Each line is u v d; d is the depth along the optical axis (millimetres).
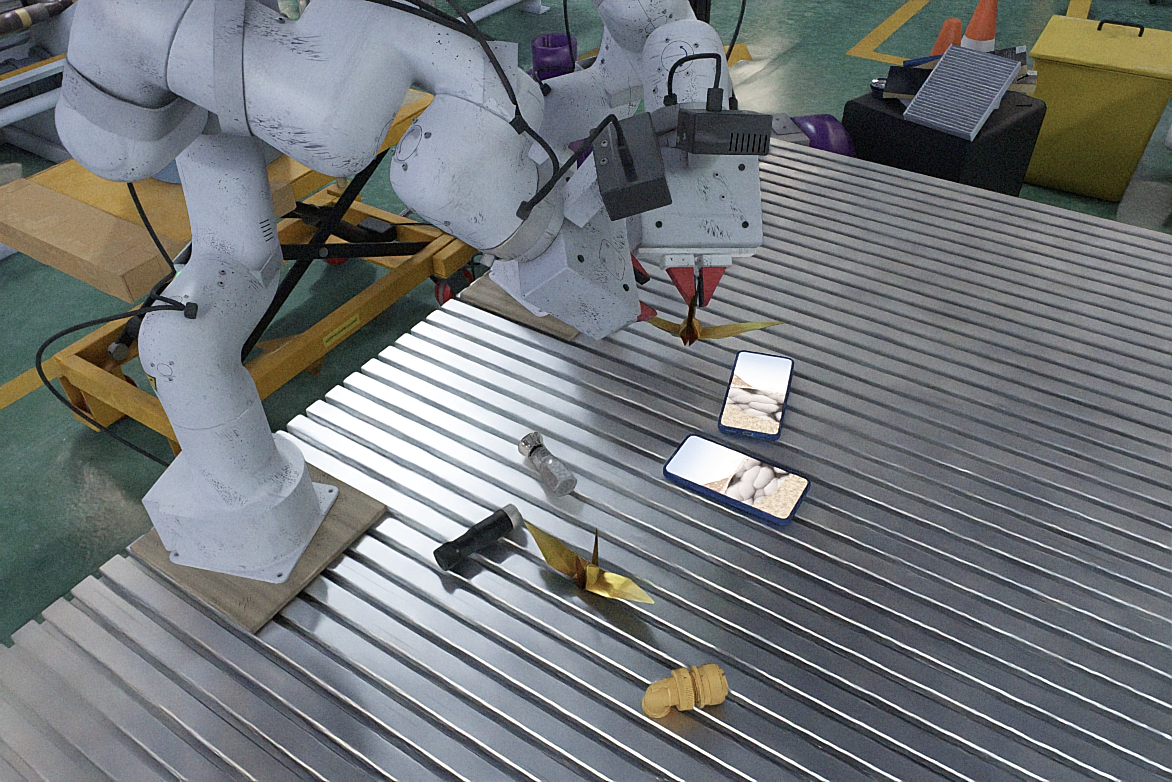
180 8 561
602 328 716
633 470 1003
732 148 729
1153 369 1108
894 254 1319
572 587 880
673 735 763
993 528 929
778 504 943
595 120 1108
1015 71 2408
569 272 653
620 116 1126
